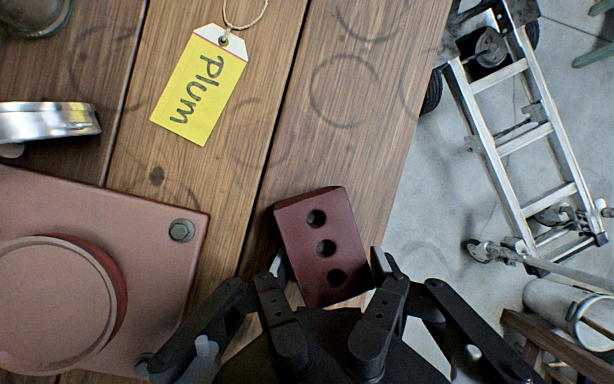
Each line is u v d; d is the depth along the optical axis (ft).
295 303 0.668
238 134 0.628
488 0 2.468
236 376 0.259
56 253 0.471
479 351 0.267
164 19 0.597
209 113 0.616
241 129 0.628
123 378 0.643
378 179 0.665
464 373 0.267
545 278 3.838
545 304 3.441
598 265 3.900
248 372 0.263
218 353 0.317
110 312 0.481
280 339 0.271
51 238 0.459
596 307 3.353
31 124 0.418
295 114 0.637
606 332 2.586
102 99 0.597
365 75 0.645
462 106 2.727
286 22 0.621
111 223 0.579
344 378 0.249
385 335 0.268
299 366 0.256
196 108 0.613
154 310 0.600
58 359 0.483
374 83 0.648
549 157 3.716
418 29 0.649
